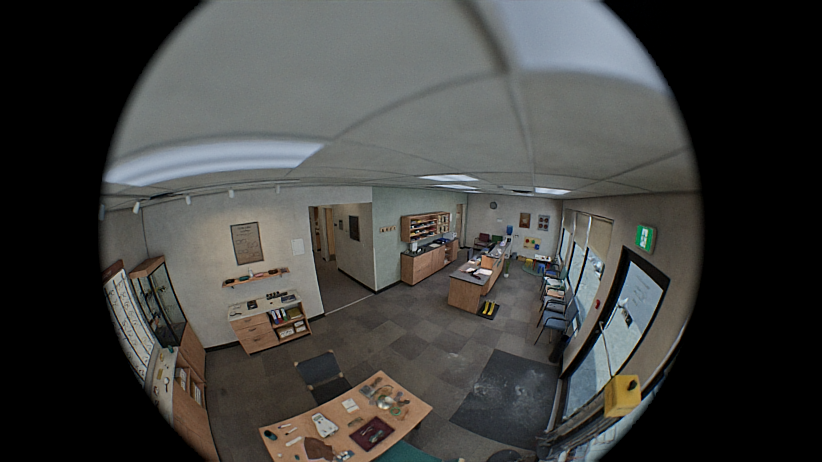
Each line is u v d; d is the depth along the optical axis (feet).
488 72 0.627
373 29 0.389
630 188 1.621
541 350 5.965
